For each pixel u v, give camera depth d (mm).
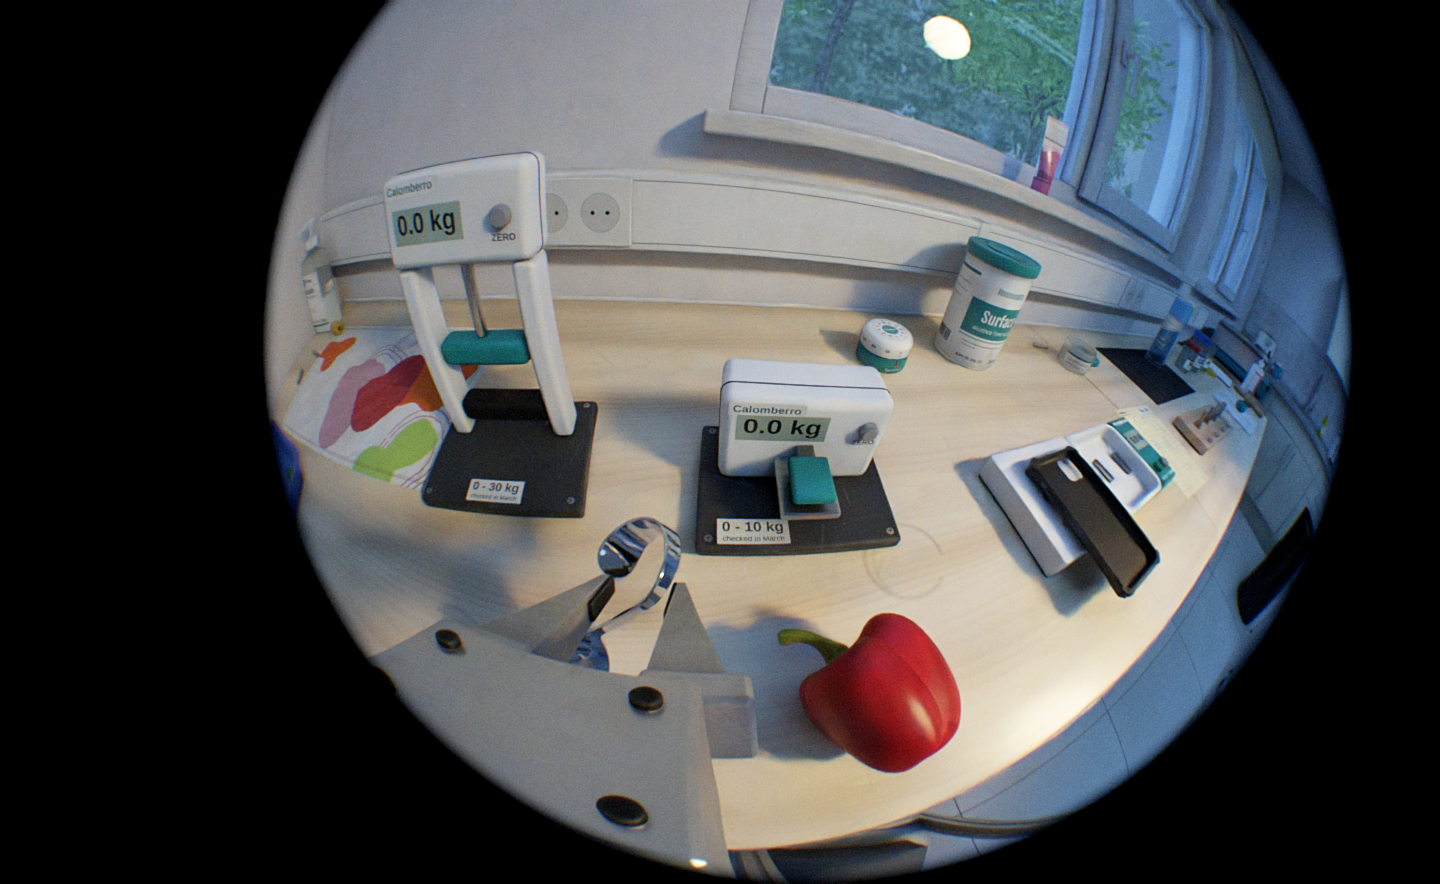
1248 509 1056
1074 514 242
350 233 237
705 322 482
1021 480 293
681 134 394
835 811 80
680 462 288
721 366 409
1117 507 256
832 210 456
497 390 234
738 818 70
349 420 172
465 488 186
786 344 473
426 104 238
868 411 246
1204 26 329
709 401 358
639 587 191
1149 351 730
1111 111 533
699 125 393
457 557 152
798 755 116
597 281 470
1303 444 635
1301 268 838
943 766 106
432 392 258
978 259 445
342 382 196
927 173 450
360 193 240
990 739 119
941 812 291
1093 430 379
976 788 345
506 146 328
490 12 208
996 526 280
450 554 150
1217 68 423
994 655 177
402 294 363
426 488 168
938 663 130
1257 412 624
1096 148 586
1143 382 606
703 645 79
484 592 143
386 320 314
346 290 297
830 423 246
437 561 140
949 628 198
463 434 223
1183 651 512
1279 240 1055
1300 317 903
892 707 104
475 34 218
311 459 99
